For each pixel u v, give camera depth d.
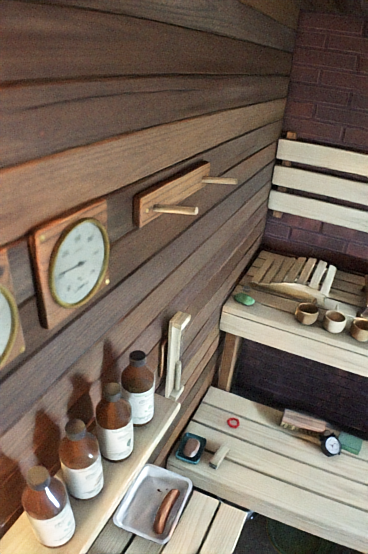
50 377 0.626
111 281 0.725
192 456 1.451
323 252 1.902
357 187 1.637
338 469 1.446
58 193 0.524
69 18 0.437
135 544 0.995
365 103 1.518
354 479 1.411
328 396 2.290
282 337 1.516
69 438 0.592
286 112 1.671
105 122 0.570
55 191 0.517
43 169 0.484
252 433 1.581
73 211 0.549
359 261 1.843
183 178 0.840
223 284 1.511
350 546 1.261
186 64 0.743
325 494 1.354
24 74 0.407
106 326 0.755
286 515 1.318
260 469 1.436
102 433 0.694
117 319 0.789
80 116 0.516
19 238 0.486
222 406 1.697
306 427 1.561
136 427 0.820
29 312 0.537
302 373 2.303
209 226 1.159
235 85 1.026
